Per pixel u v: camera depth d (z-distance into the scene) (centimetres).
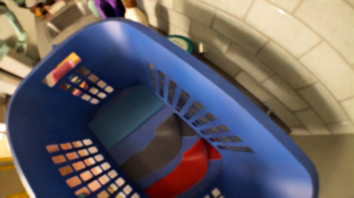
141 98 42.1
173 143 36.7
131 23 20.4
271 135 12.3
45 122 24.9
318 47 13.4
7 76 77.9
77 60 50.1
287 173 12.9
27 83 19.3
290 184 12.0
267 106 37.6
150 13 48.3
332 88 14.7
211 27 32.1
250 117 13.6
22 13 106.7
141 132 39.1
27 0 98.6
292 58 19.7
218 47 36.6
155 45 18.9
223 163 33.1
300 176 10.6
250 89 39.4
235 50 32.1
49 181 15.0
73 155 120.4
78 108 35.2
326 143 18.8
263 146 14.9
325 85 15.9
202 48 37.6
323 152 17.9
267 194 15.1
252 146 17.5
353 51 8.0
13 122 16.9
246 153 20.9
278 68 24.5
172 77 22.9
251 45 26.6
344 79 11.5
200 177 32.3
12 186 75.7
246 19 22.0
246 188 20.5
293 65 20.5
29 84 19.8
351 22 6.2
